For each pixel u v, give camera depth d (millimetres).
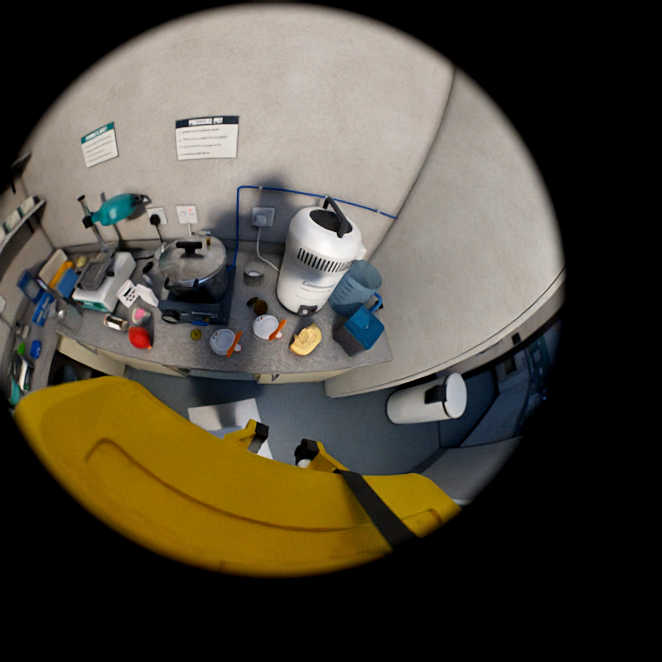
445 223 380
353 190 560
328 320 631
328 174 516
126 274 572
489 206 192
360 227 702
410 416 861
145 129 307
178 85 213
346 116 333
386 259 724
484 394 1073
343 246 372
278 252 809
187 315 503
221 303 590
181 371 926
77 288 398
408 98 211
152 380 1078
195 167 471
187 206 587
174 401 1025
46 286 450
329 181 538
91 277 437
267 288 683
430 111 214
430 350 434
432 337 436
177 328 526
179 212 603
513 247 139
